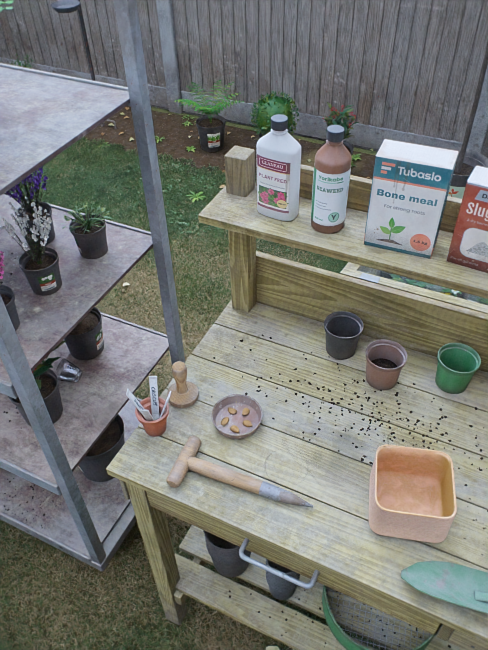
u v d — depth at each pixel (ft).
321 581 3.873
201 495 3.843
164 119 13.902
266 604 5.298
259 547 3.958
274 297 5.028
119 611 6.050
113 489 6.283
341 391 4.424
